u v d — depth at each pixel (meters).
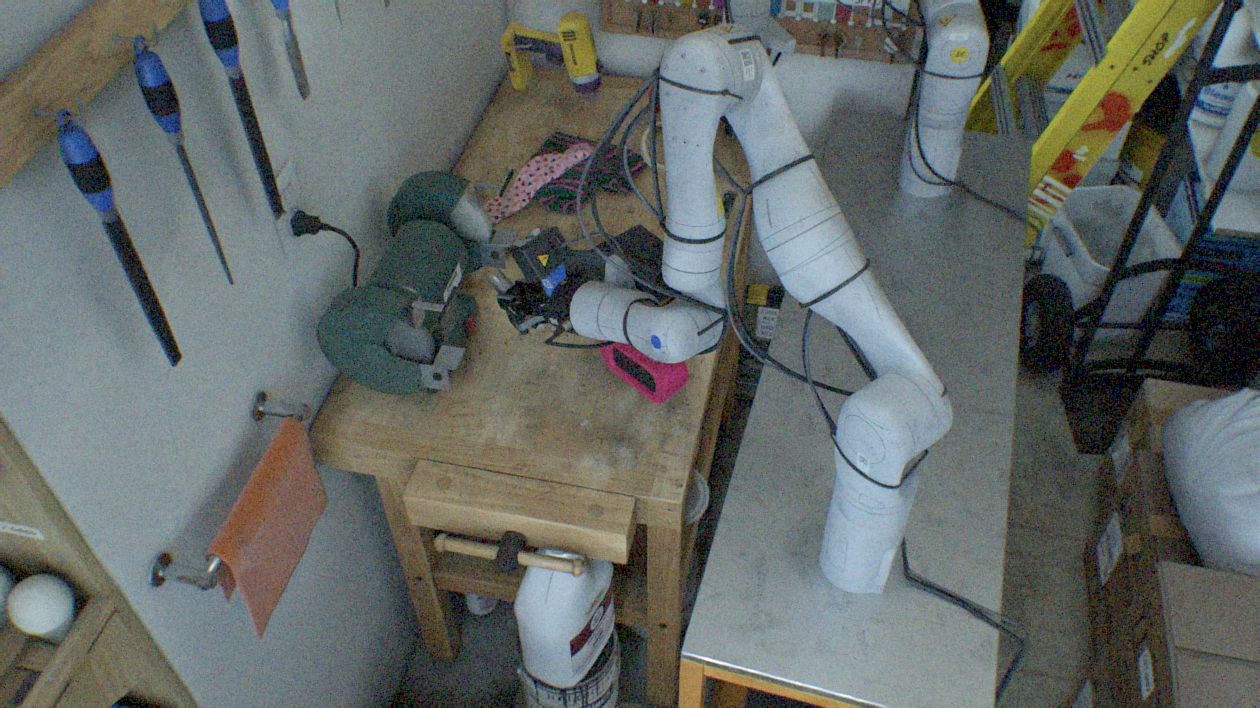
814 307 1.150
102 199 0.968
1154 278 2.634
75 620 1.223
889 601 1.326
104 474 1.115
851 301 1.126
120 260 1.022
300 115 1.406
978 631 1.296
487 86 2.130
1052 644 2.225
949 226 1.822
